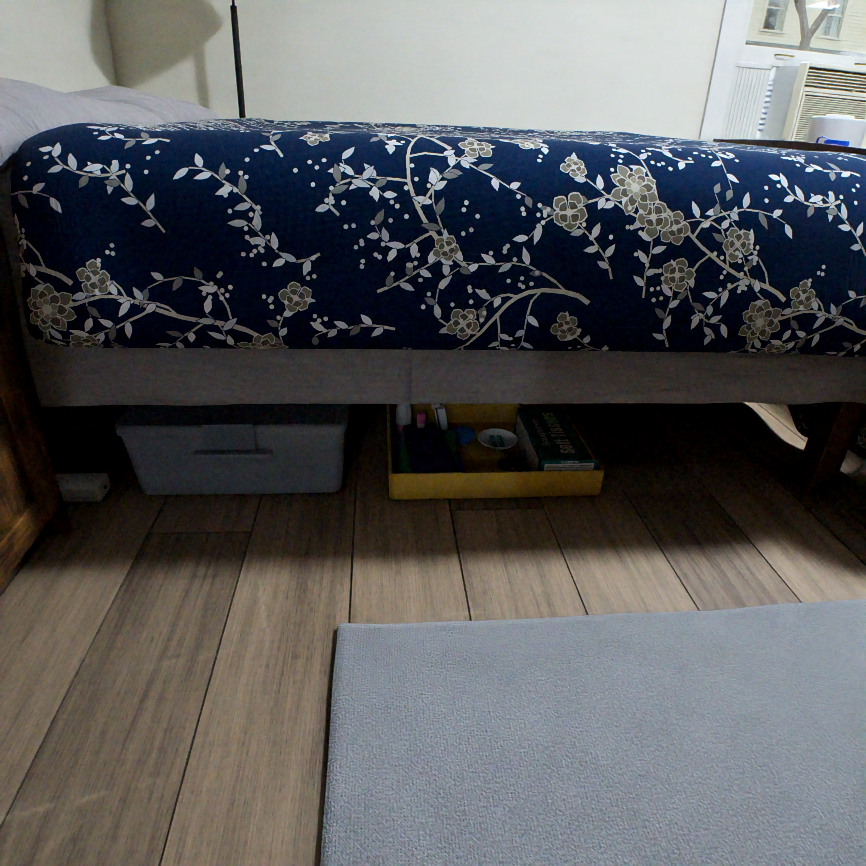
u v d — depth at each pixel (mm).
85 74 2016
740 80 2496
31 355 893
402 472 1136
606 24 2318
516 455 1292
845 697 757
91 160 768
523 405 1376
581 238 839
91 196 767
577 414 1493
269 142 810
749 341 909
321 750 684
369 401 976
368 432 1373
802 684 776
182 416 1071
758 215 858
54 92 993
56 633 817
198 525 1047
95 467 1200
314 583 931
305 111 2387
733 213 854
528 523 1088
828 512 1146
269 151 801
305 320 836
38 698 723
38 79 1723
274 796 633
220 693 746
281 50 2275
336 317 839
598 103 2459
